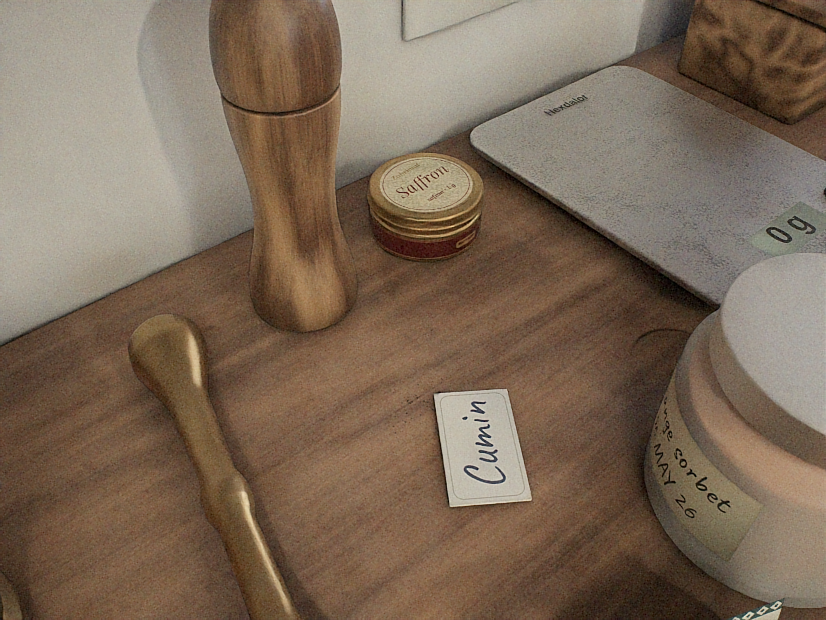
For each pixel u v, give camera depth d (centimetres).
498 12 50.6
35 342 40.1
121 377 38.5
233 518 30.3
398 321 41.3
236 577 29.2
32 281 39.6
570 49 57.9
